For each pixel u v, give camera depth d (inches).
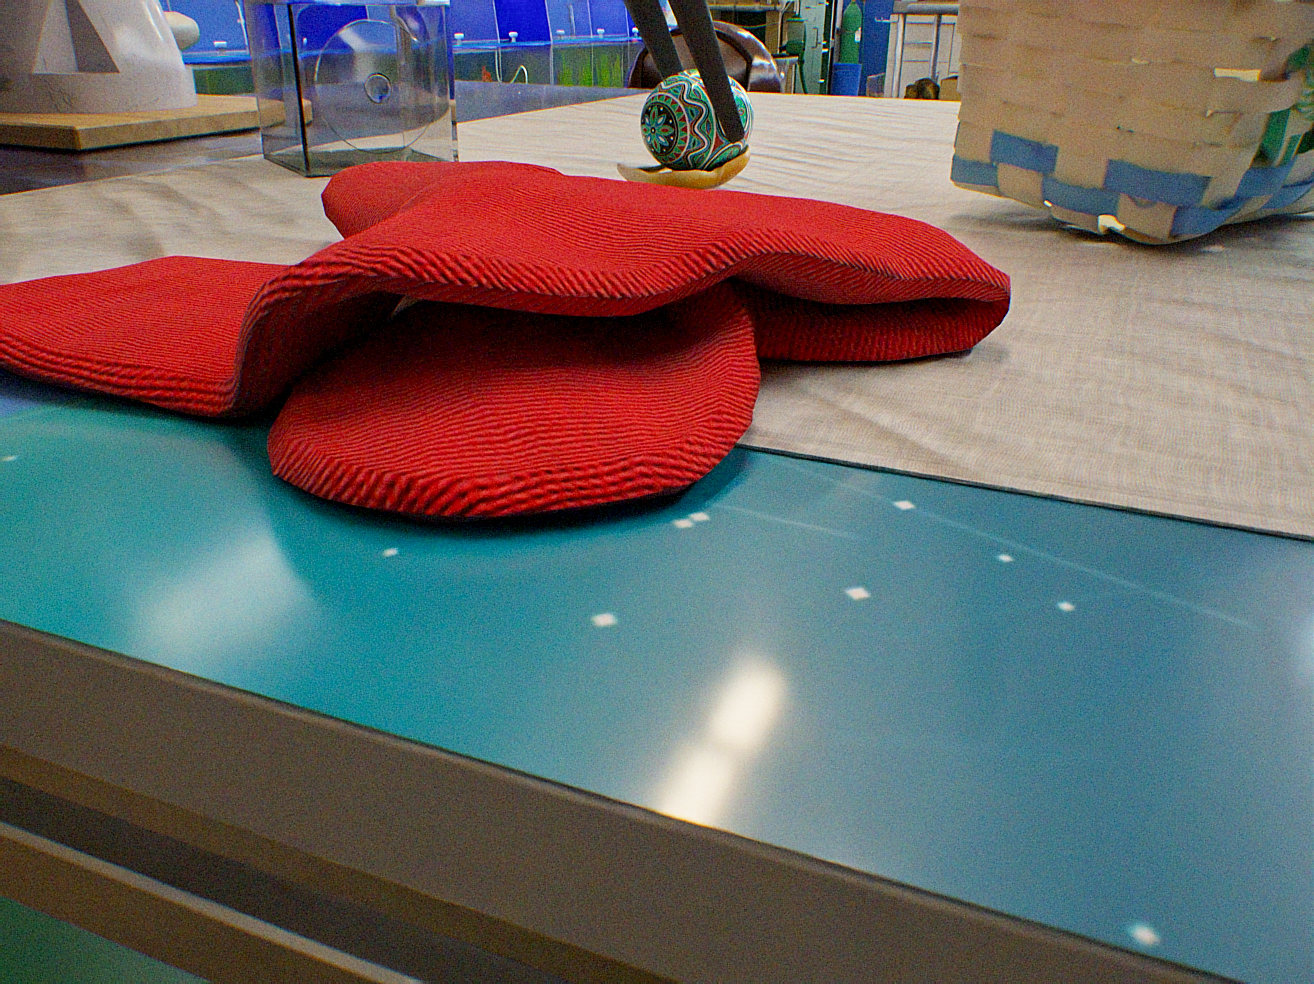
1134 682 5.48
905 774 4.80
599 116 31.95
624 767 4.81
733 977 4.75
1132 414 9.00
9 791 7.88
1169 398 9.39
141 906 7.18
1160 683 5.47
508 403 7.70
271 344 7.97
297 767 5.37
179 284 11.24
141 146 24.41
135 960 27.41
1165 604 6.20
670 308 9.60
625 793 4.65
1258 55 13.23
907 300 10.25
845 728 5.10
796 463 8.04
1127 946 3.93
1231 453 8.24
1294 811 4.61
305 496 7.38
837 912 4.38
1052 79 15.05
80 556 6.55
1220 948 3.93
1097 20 14.18
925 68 207.31
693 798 4.63
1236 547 6.88
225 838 6.52
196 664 5.51
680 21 17.09
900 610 6.10
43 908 7.69
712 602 6.15
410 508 6.86
